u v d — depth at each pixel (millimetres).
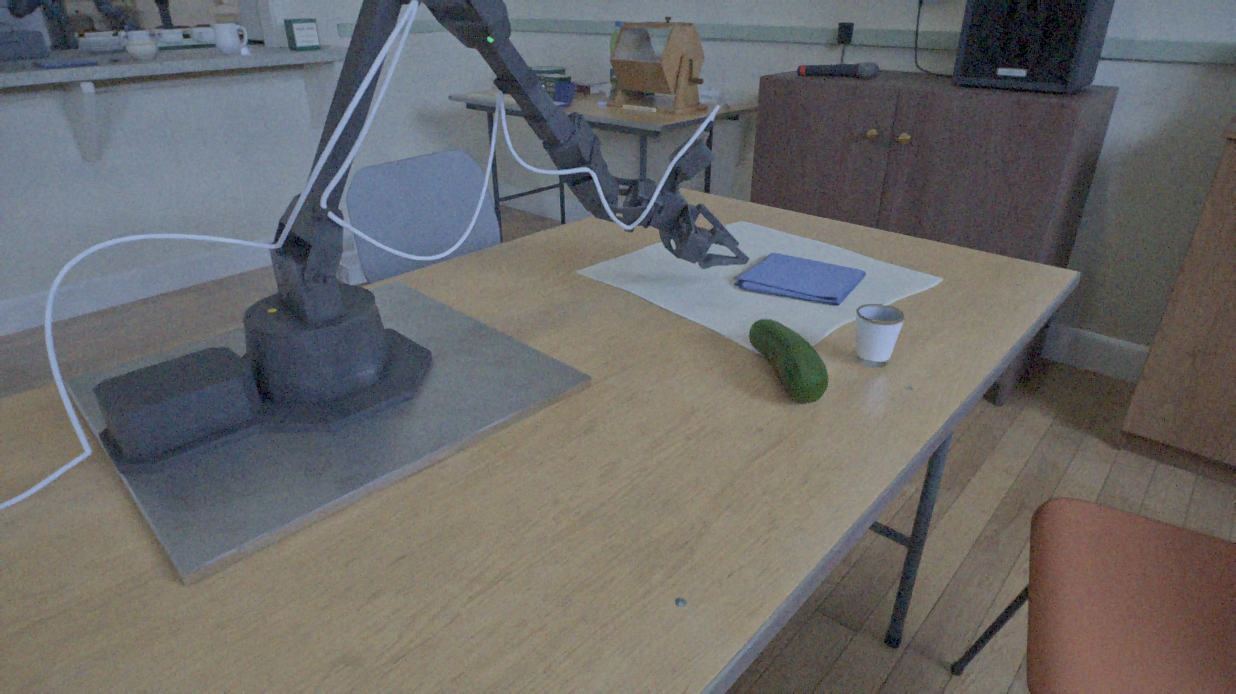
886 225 2083
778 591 486
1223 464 1716
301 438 635
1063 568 884
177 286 2912
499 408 680
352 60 645
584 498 577
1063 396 2109
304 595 485
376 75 644
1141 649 773
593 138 860
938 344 825
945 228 1970
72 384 725
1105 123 1949
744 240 1168
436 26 3419
